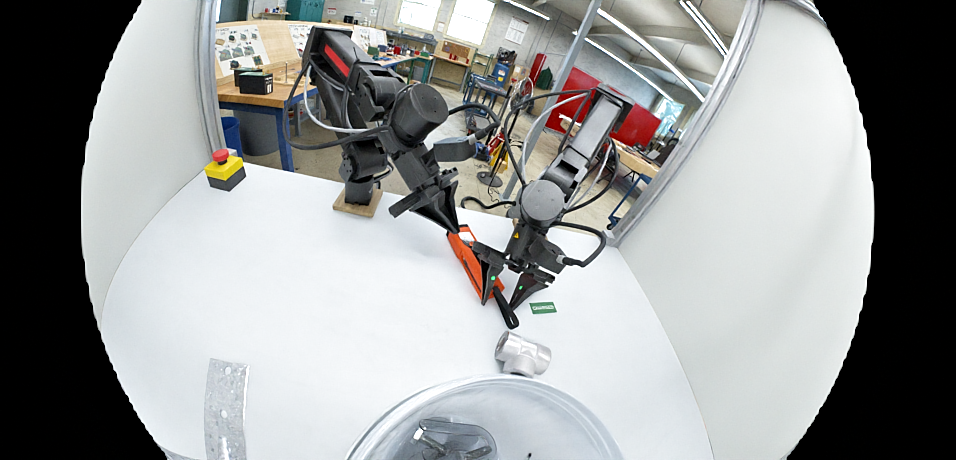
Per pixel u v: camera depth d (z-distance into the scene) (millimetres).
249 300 240
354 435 179
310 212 408
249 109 710
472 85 4110
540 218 309
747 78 300
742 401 198
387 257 398
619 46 6282
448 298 376
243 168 386
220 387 136
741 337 268
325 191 468
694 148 463
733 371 253
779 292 215
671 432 244
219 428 98
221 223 297
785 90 203
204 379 129
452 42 6112
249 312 228
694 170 470
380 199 508
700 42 2473
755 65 268
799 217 197
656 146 7495
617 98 390
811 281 147
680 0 1457
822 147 132
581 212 2812
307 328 254
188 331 154
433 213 360
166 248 200
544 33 6082
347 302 308
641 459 205
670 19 2807
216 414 108
